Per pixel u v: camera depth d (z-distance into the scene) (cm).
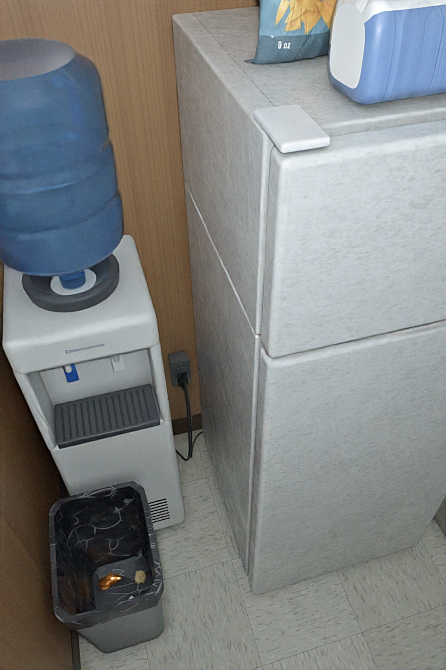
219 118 80.2
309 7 73.6
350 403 96.2
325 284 72.9
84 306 108.3
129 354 130.0
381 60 61.3
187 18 96.1
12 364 106.2
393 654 148.0
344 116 65.1
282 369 83.5
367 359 88.1
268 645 150.0
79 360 110.2
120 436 132.0
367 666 146.0
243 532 145.9
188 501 181.4
